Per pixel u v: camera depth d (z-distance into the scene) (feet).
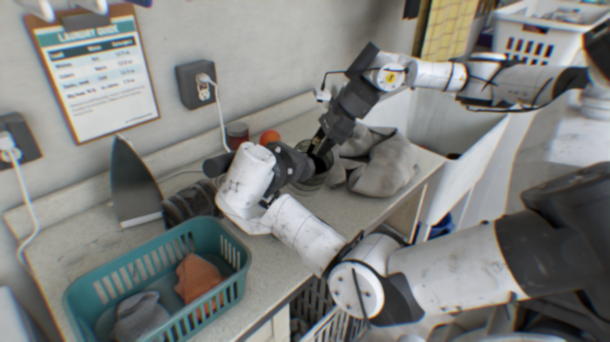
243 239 2.873
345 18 4.755
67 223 2.992
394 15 5.572
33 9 1.303
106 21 2.679
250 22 3.693
